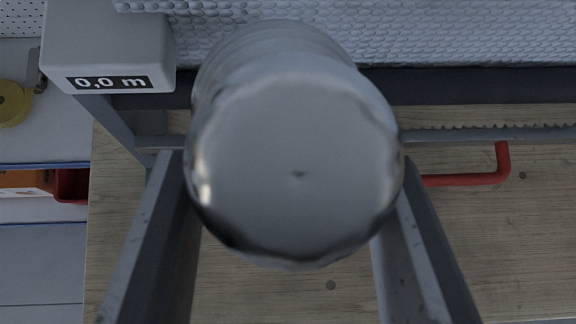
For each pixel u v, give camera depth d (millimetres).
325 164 79
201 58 416
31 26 1078
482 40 404
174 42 378
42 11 1022
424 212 91
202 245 647
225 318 626
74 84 353
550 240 677
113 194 656
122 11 339
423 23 373
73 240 1469
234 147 78
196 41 386
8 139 1058
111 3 341
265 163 78
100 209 650
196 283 634
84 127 1074
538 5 352
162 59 334
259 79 78
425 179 491
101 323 67
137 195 658
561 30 391
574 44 417
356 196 81
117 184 660
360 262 654
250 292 635
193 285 101
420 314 75
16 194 1304
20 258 1447
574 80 441
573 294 660
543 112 725
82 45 332
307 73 77
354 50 414
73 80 346
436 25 377
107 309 69
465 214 679
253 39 135
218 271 640
